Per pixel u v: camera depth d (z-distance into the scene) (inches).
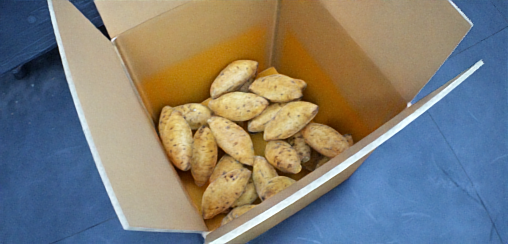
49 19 24.28
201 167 24.02
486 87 31.79
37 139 28.29
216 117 25.39
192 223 13.22
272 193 20.39
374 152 28.42
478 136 29.18
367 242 25.07
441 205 26.26
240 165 25.13
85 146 28.17
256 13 23.97
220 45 24.85
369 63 18.42
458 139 29.02
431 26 13.56
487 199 26.33
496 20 36.72
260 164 24.29
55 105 29.89
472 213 25.81
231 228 9.16
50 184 26.49
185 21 20.72
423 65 14.94
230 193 22.75
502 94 31.49
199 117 27.23
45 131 28.68
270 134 24.15
